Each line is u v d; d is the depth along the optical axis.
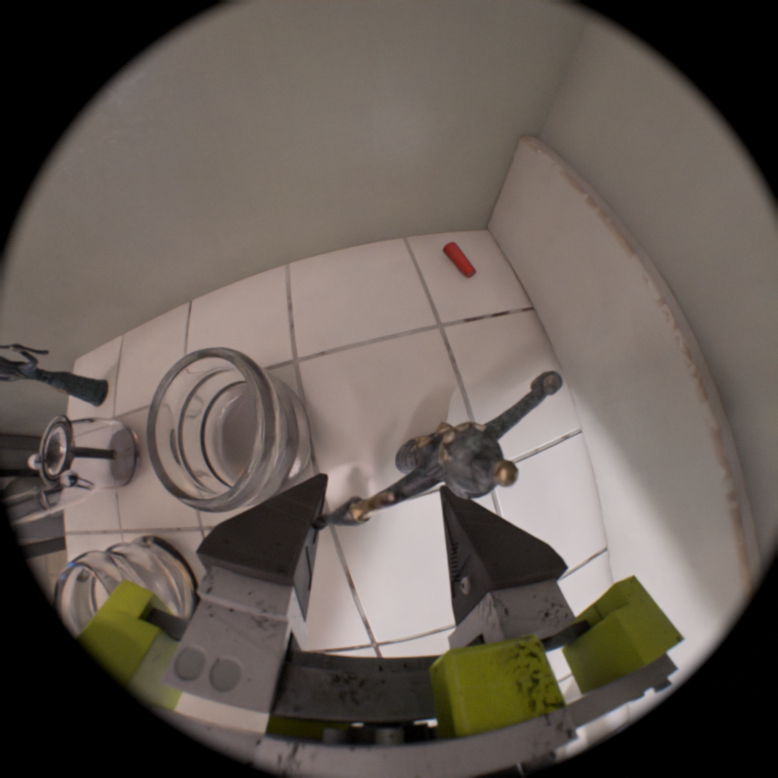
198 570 0.130
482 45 0.070
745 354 0.057
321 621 0.127
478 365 0.187
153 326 0.190
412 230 0.217
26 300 0.092
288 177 0.132
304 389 0.177
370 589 0.138
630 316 0.107
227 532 0.052
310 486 0.091
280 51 0.059
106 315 0.155
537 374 0.187
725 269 0.058
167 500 0.144
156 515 0.139
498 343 0.193
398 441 0.170
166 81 0.051
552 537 0.150
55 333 0.133
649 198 0.080
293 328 0.192
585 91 0.078
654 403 0.100
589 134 0.093
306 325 0.192
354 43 0.064
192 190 0.109
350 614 0.131
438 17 0.057
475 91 0.096
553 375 0.064
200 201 0.119
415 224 0.210
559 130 0.110
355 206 0.175
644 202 0.084
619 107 0.068
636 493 0.115
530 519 0.155
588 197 0.105
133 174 0.079
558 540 0.149
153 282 0.157
